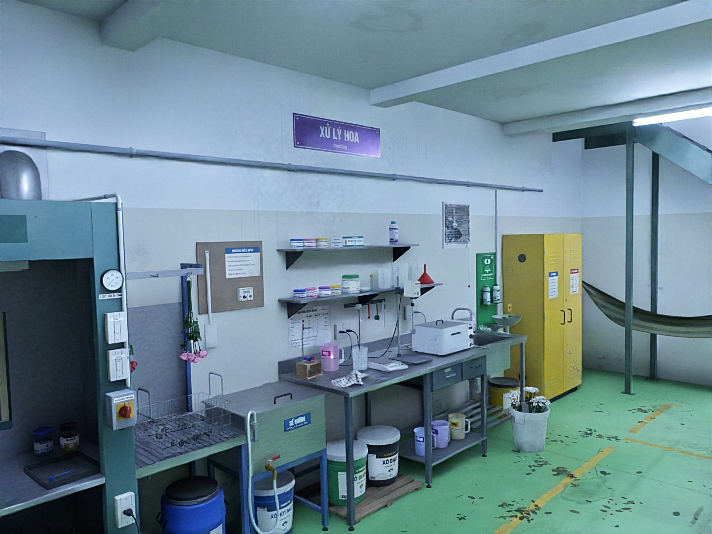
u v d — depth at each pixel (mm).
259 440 2975
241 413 3004
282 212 3793
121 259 2222
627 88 4518
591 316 7302
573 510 3594
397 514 3599
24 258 1993
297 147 3866
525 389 4749
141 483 3134
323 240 3858
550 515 3541
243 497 2894
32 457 2440
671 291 6614
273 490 3212
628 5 2857
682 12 2832
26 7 2662
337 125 4132
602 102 4987
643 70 4021
